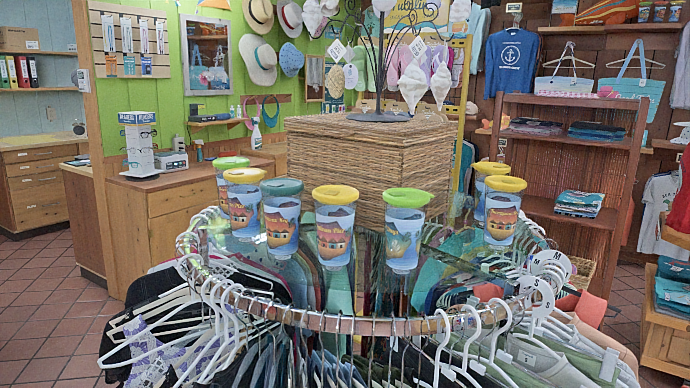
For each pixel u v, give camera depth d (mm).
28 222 3877
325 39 4346
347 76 1281
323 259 804
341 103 4735
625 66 3409
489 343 957
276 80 3869
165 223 2662
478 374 805
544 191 2214
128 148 2667
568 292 1117
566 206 1920
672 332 2180
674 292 2212
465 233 1516
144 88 2855
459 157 2156
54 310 2809
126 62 2665
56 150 3970
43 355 2370
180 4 2945
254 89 3669
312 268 1393
